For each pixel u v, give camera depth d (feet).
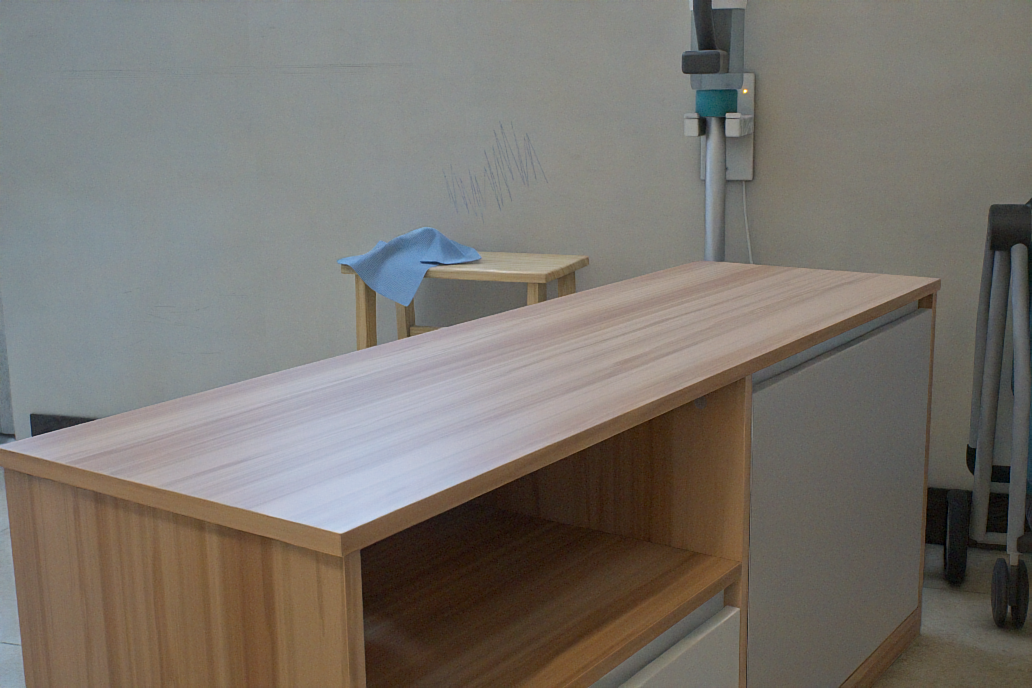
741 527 4.351
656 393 3.803
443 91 7.760
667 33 7.262
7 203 8.952
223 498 2.909
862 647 5.487
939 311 7.081
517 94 7.614
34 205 8.883
